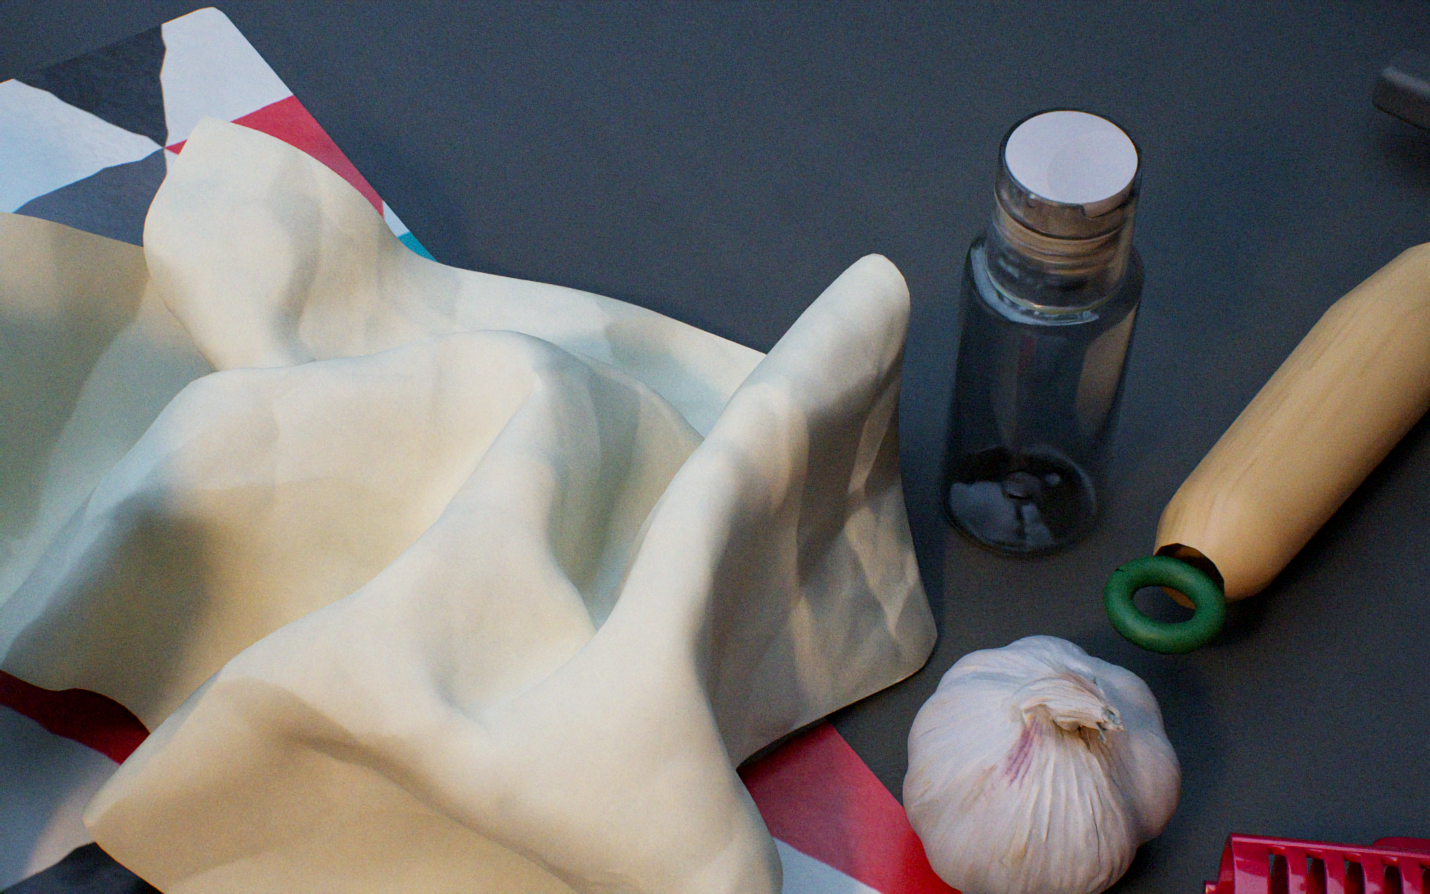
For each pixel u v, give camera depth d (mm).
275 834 568
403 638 539
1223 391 672
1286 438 619
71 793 599
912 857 593
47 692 614
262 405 576
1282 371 640
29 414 619
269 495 576
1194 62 739
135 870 571
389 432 583
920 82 733
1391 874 562
